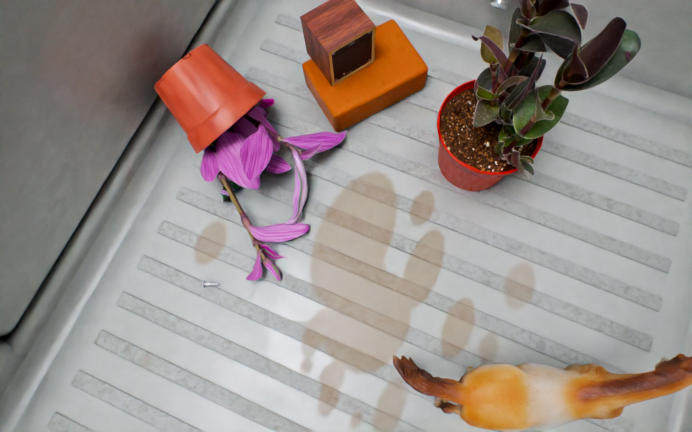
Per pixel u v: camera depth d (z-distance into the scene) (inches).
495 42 17.01
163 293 19.92
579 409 13.74
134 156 20.44
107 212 20.04
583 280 19.55
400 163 21.36
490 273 19.74
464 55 23.06
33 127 15.08
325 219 20.69
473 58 22.99
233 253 20.30
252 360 18.94
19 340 18.10
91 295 19.98
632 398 13.20
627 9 18.40
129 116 19.28
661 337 18.85
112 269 20.29
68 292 19.53
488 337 19.03
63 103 15.85
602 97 22.16
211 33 22.41
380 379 18.66
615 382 13.38
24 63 13.94
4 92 13.69
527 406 13.56
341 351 18.96
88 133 17.46
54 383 18.94
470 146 18.17
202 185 21.36
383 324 19.23
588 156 21.22
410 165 21.31
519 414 13.51
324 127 22.08
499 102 17.10
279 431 18.13
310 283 19.88
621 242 19.99
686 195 20.61
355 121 21.70
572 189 20.76
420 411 18.27
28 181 15.70
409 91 21.88
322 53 19.08
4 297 16.62
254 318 19.44
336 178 21.22
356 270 19.93
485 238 20.20
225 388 18.71
